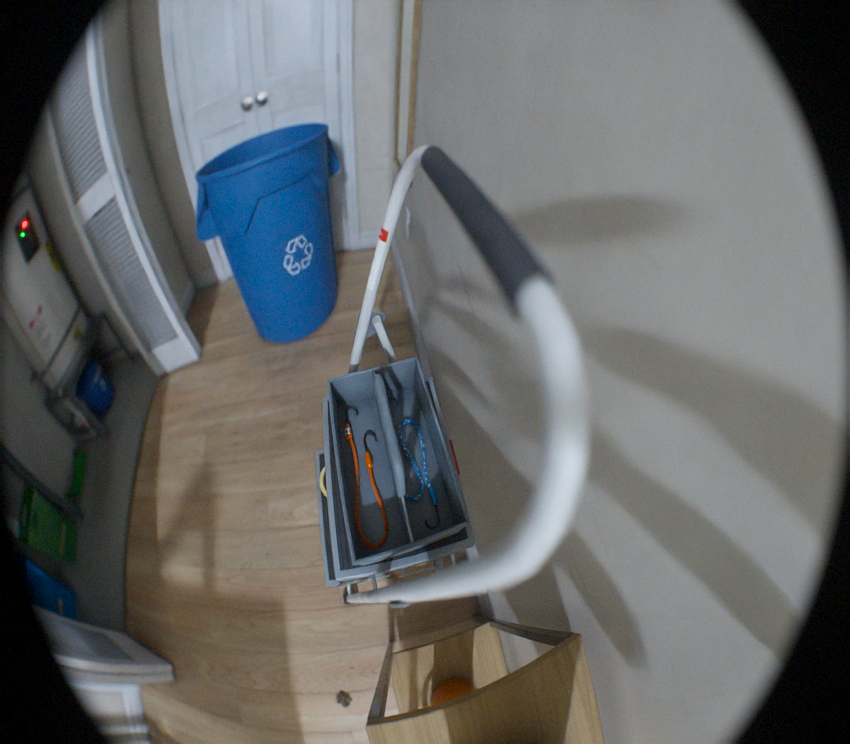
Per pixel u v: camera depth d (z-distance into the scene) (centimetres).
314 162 82.7
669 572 14.7
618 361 22.7
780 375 5.5
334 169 109.1
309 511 85.0
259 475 89.0
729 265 9.2
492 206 15.8
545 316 11.4
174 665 38.8
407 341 130.9
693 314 13.3
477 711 19.4
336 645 61.9
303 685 52.1
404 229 129.1
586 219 23.8
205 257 134.9
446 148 59.2
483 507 66.5
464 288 63.1
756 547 5.8
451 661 49.1
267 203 77.0
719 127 6.2
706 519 11.6
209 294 144.1
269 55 75.6
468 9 31.3
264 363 117.4
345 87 100.9
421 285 107.5
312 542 79.4
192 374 109.4
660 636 13.6
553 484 10.3
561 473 10.0
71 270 50.8
